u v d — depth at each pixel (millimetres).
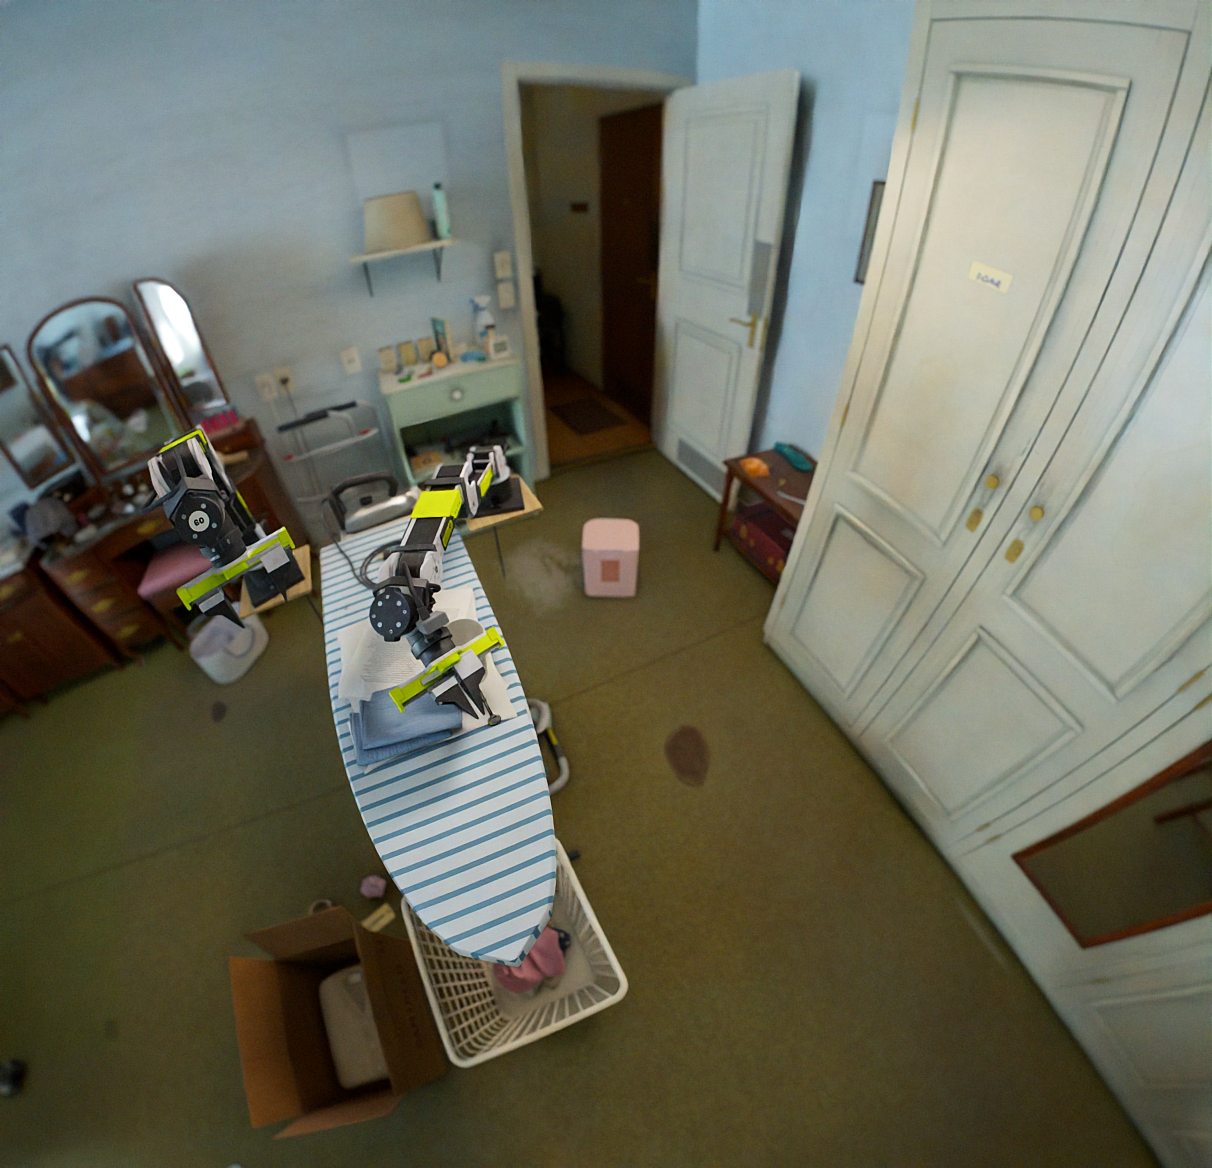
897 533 1158
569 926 1269
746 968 1165
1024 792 960
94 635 1716
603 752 1671
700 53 1451
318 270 1584
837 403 1183
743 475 1943
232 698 1815
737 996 1113
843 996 1077
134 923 1133
